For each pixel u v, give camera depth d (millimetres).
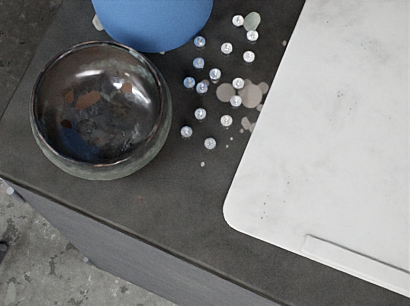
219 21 980
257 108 959
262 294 924
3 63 1925
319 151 943
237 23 967
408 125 947
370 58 962
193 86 957
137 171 949
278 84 959
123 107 947
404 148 942
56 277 1831
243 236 932
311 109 953
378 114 950
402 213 928
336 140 945
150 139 881
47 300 1822
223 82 966
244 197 935
